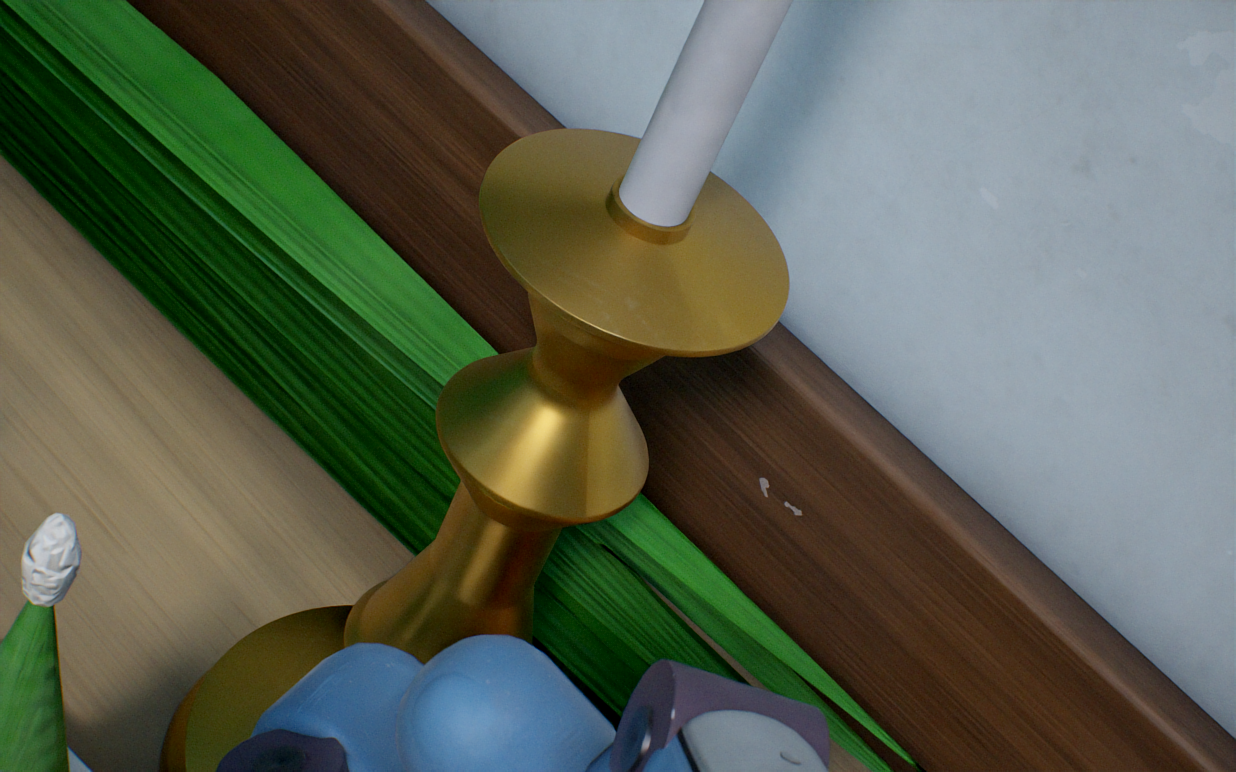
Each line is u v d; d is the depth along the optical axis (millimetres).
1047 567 429
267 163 472
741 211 323
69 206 496
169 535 444
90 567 430
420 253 513
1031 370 420
